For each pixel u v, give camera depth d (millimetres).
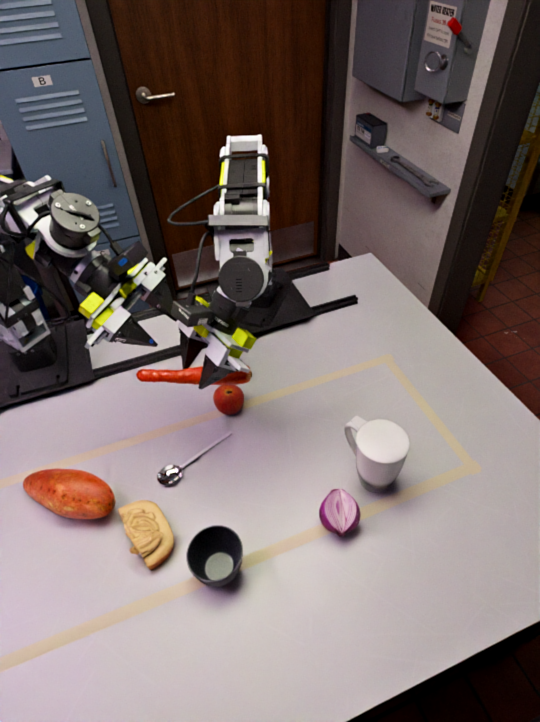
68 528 836
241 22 1868
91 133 1468
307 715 635
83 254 662
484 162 1521
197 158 2165
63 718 643
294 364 1101
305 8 1918
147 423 995
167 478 897
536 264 2669
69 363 1095
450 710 1257
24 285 954
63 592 760
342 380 1060
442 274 1872
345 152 2344
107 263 667
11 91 1324
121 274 692
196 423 990
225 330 721
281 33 1947
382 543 796
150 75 1875
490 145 1483
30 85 1330
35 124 1398
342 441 944
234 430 973
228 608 733
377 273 1343
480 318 2363
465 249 1771
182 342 778
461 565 765
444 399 1010
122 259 652
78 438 974
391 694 648
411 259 2072
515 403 995
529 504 835
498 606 720
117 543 813
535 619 706
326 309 1223
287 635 704
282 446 941
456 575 755
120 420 1003
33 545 817
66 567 788
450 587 742
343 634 702
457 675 1312
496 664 1326
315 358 1112
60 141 1452
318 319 1211
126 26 1742
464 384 1037
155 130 2018
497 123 1436
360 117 1989
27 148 1432
